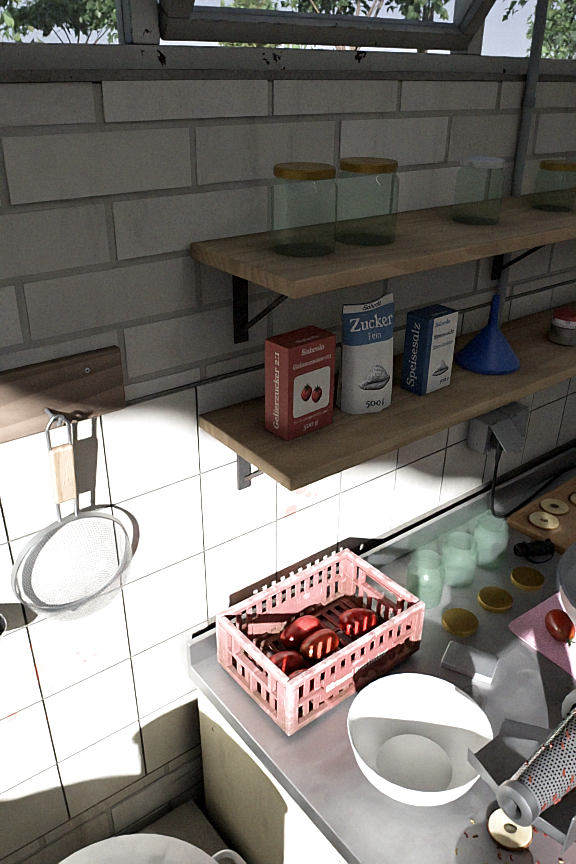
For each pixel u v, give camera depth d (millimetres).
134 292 954
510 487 1712
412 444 1456
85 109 826
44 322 892
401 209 1203
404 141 1146
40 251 854
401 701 1126
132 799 1344
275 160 1013
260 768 1144
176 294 995
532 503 1681
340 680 1150
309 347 972
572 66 1405
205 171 951
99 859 910
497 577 1469
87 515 982
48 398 905
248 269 869
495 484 1738
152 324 990
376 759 1073
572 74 1415
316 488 1322
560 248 1539
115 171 873
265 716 1148
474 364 1248
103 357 932
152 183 908
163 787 1388
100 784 1261
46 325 895
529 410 1595
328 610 1354
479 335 1260
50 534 951
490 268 1412
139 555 1118
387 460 1424
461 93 1187
